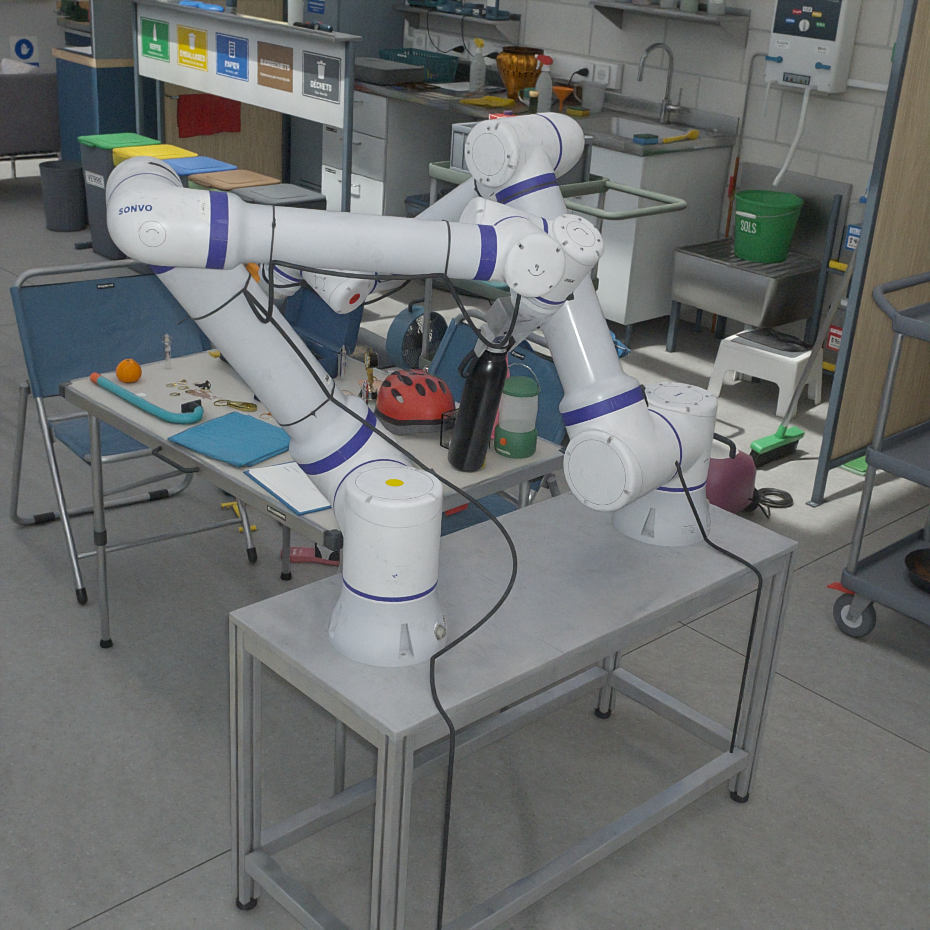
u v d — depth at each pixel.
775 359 5.111
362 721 2.022
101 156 6.361
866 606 3.519
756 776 2.979
